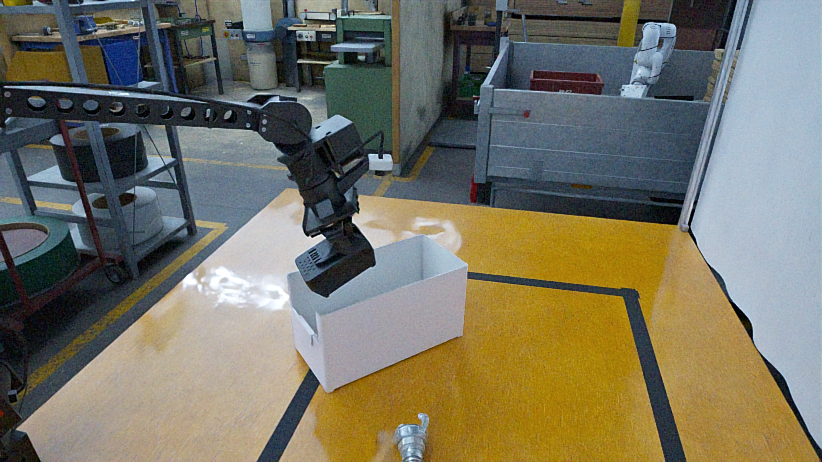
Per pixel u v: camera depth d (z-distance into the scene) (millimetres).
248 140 4517
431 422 815
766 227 1018
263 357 949
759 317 1000
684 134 1825
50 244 2121
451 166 3950
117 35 4463
